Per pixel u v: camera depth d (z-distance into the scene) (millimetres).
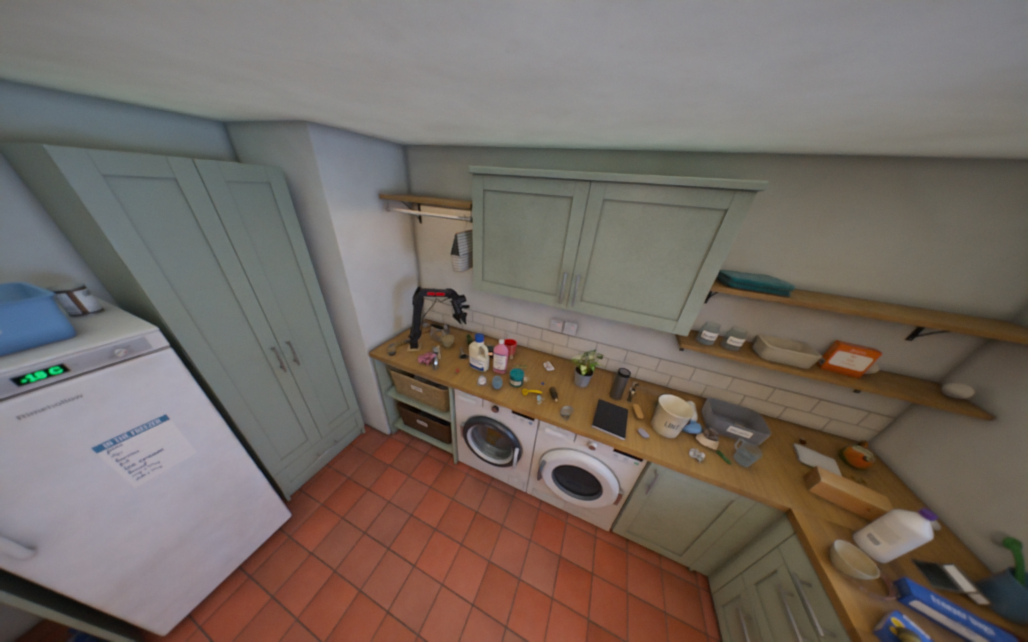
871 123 627
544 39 392
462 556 1520
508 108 736
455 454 1955
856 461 1188
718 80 475
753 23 323
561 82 538
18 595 831
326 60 524
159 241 962
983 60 358
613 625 1317
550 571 1488
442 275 1990
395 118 961
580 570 1502
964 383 1074
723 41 363
